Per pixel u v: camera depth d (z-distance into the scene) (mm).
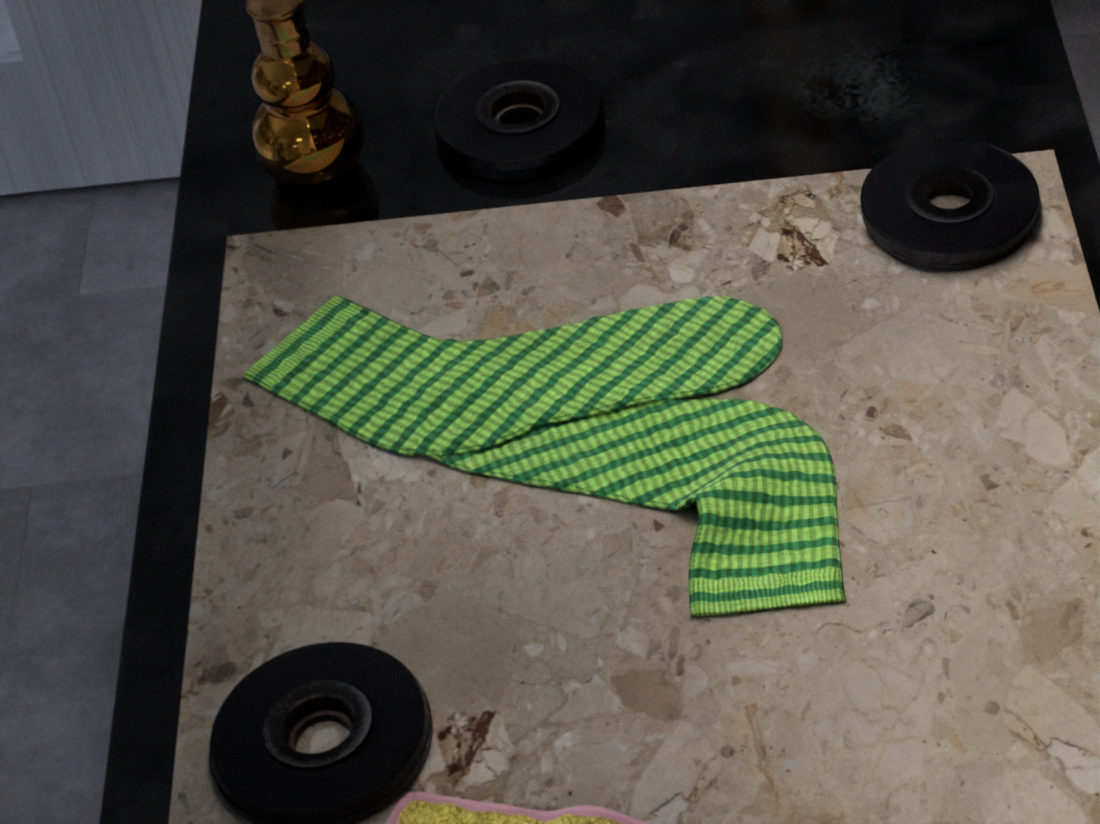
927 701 1145
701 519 1200
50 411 2714
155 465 1270
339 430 1284
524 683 1159
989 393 1291
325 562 1218
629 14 1545
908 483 1246
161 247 2910
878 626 1178
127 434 2685
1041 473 1248
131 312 2829
